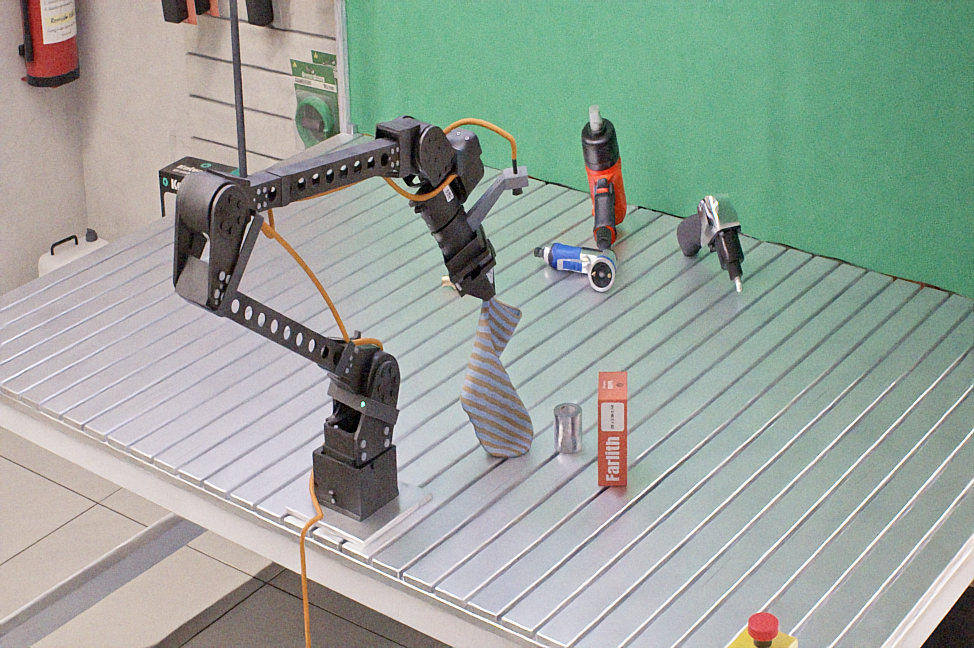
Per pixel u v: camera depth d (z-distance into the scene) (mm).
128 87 5167
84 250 5173
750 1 3367
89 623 3946
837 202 3360
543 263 3417
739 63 3419
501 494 2678
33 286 3411
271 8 4616
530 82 3758
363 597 2578
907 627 2352
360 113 4093
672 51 3509
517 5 3730
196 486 2751
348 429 2640
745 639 2218
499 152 3859
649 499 2645
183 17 4679
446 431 2850
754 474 2697
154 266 3474
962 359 3025
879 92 3235
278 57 4731
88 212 5433
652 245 3476
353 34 4042
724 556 2501
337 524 2593
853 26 3238
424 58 3926
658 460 2745
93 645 3870
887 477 2673
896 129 3234
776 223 3457
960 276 3223
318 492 2642
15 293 3386
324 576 2622
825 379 2959
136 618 3960
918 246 3270
